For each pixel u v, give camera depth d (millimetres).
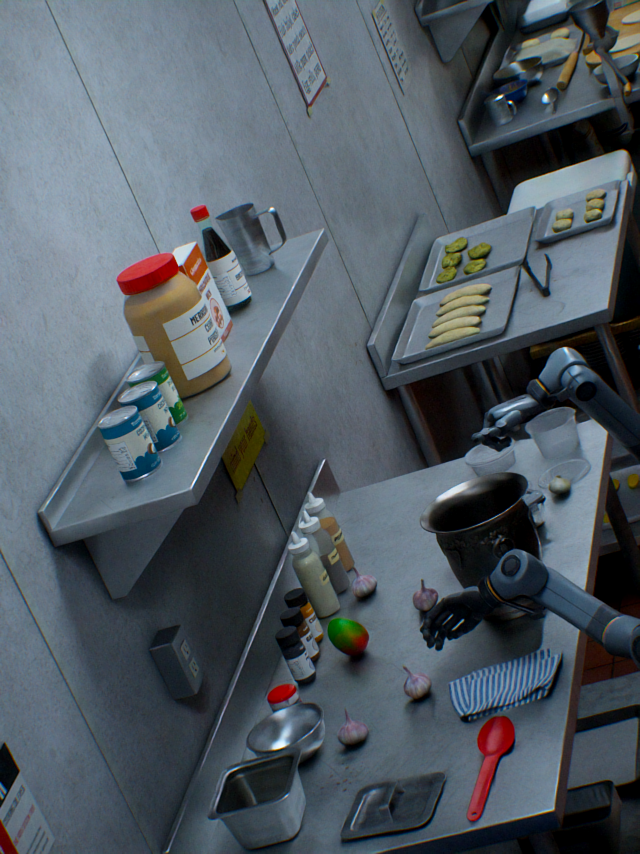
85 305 4265
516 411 4338
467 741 4023
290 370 5299
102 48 4738
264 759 4051
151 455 3877
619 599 6286
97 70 4674
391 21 7240
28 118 4263
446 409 6530
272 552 4837
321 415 5422
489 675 4205
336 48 6522
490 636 4359
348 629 4479
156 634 4133
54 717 3665
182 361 4149
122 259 4507
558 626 4284
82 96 4554
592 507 4708
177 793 4029
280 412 5146
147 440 3874
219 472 4676
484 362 6972
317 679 4488
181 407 4065
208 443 3907
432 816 3838
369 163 6503
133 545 3937
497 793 3822
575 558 4521
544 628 4300
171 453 3937
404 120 7039
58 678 3718
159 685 4089
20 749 3525
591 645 6108
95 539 3946
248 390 4138
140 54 4947
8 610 3620
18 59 4299
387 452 5851
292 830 3944
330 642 4618
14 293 3983
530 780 3817
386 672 4395
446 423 6486
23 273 4042
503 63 8586
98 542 3947
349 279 5975
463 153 7703
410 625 4542
